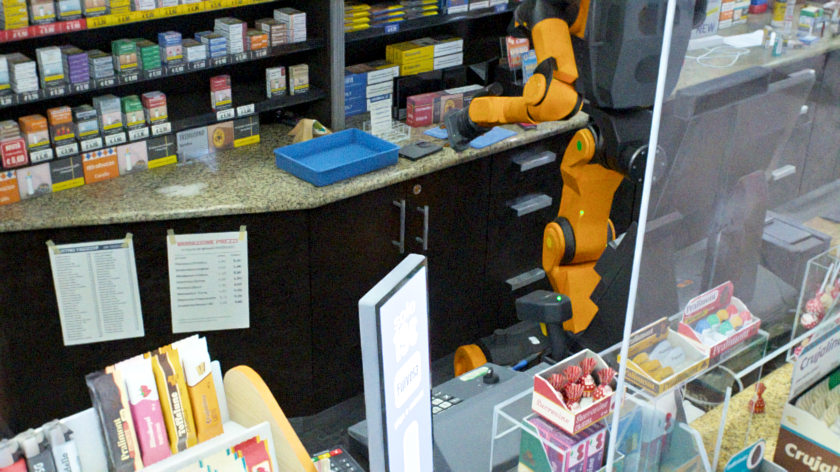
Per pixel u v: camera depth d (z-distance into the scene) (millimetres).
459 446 1545
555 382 1253
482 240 3335
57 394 2871
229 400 1191
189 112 3013
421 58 3503
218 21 2983
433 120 3335
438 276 3255
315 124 3121
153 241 2738
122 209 2681
